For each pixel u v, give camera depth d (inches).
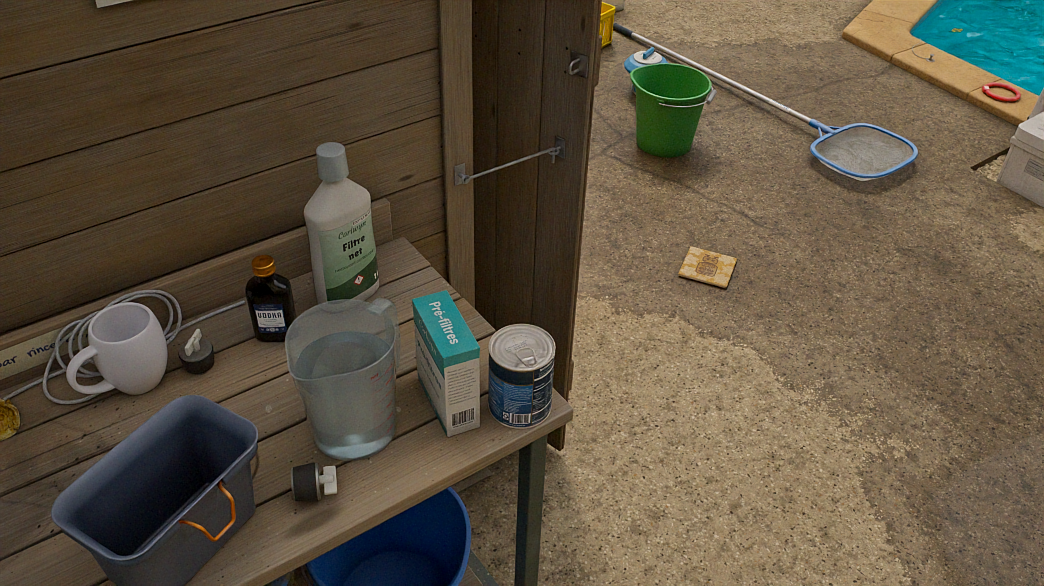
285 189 55.43
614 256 111.30
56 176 46.52
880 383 95.77
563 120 64.84
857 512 83.01
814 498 84.13
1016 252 114.07
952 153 132.13
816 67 152.22
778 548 79.88
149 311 48.26
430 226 64.50
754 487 84.97
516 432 48.16
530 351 46.75
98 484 38.76
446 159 61.25
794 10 170.29
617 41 157.71
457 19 55.48
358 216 51.87
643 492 84.24
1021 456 88.48
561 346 78.11
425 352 47.25
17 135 44.17
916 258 112.56
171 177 50.46
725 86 146.02
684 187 123.31
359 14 51.80
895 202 121.92
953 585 77.32
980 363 98.44
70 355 49.53
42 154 45.42
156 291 51.86
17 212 46.31
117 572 38.85
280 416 48.55
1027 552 79.98
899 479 86.03
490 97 68.79
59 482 44.80
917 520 82.45
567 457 87.20
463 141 61.25
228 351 52.22
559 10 60.13
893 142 131.93
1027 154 122.80
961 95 145.26
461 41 56.57
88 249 49.81
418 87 57.17
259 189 54.31
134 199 49.84
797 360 98.15
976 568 78.65
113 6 43.63
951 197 123.24
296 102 52.58
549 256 73.29
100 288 51.57
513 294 79.05
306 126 53.87
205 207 52.79
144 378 48.19
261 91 50.80
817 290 107.30
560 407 49.60
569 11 59.61
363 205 51.84
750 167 127.63
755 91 145.01
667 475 85.82
